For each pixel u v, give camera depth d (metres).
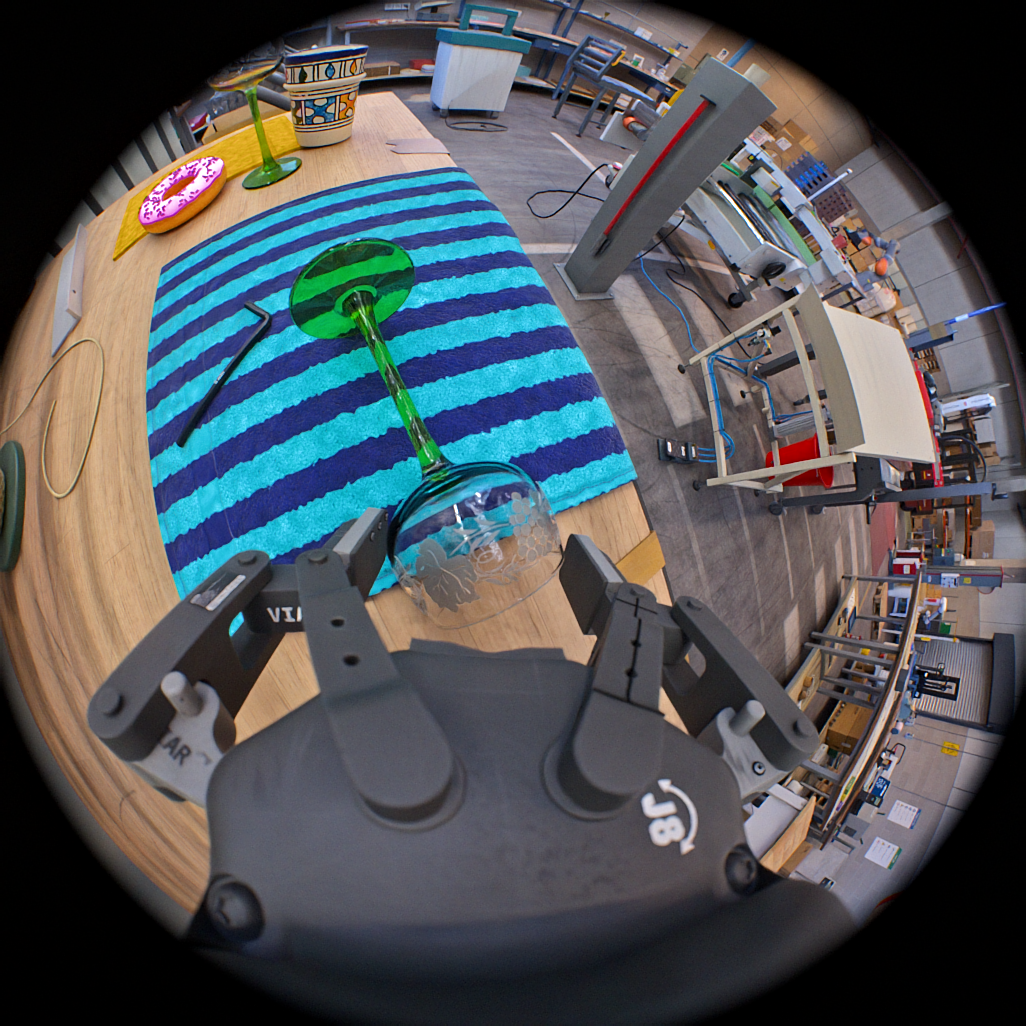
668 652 0.081
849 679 1.956
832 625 1.599
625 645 0.054
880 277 1.117
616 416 1.241
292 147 0.117
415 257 0.154
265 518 0.130
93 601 0.083
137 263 0.081
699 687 0.065
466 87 0.809
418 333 0.154
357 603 0.051
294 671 0.132
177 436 0.112
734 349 1.556
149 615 0.103
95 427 0.086
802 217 0.726
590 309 1.246
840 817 0.789
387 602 0.149
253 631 0.060
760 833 0.467
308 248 0.134
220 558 0.120
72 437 0.074
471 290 0.164
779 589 1.564
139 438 0.104
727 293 1.629
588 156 1.413
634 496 0.191
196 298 0.109
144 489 0.106
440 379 0.157
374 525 0.094
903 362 0.491
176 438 0.112
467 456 0.159
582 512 0.180
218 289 0.115
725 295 1.615
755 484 1.244
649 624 0.062
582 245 1.029
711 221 0.936
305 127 0.095
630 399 1.268
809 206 0.652
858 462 0.905
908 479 2.927
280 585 0.062
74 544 0.077
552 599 0.173
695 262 1.557
